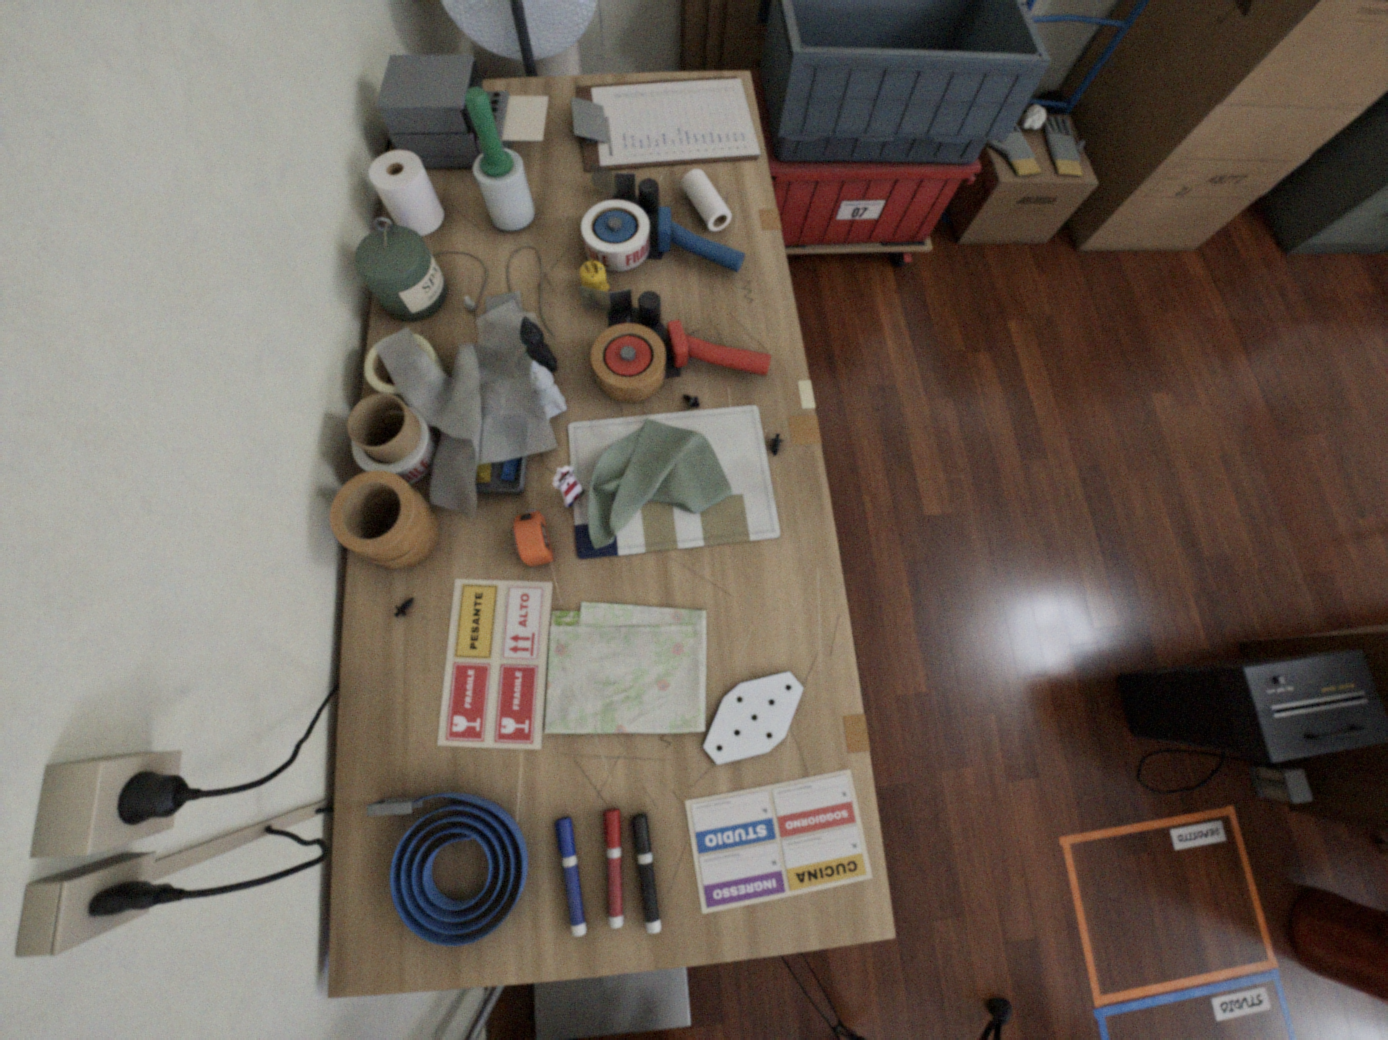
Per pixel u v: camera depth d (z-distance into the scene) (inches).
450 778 27.62
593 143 39.83
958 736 57.43
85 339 16.79
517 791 27.60
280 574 25.91
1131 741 57.80
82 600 16.17
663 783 28.00
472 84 35.46
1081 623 61.38
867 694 58.38
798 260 74.02
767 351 35.36
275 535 25.77
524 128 37.29
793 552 31.74
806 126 51.54
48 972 14.01
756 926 26.23
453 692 28.76
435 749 27.99
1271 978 51.38
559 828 26.61
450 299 35.66
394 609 29.93
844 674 29.91
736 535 31.79
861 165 57.63
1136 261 76.99
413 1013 33.87
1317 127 58.23
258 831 22.31
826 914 26.49
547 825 27.20
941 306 72.92
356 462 32.24
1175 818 55.62
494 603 30.18
